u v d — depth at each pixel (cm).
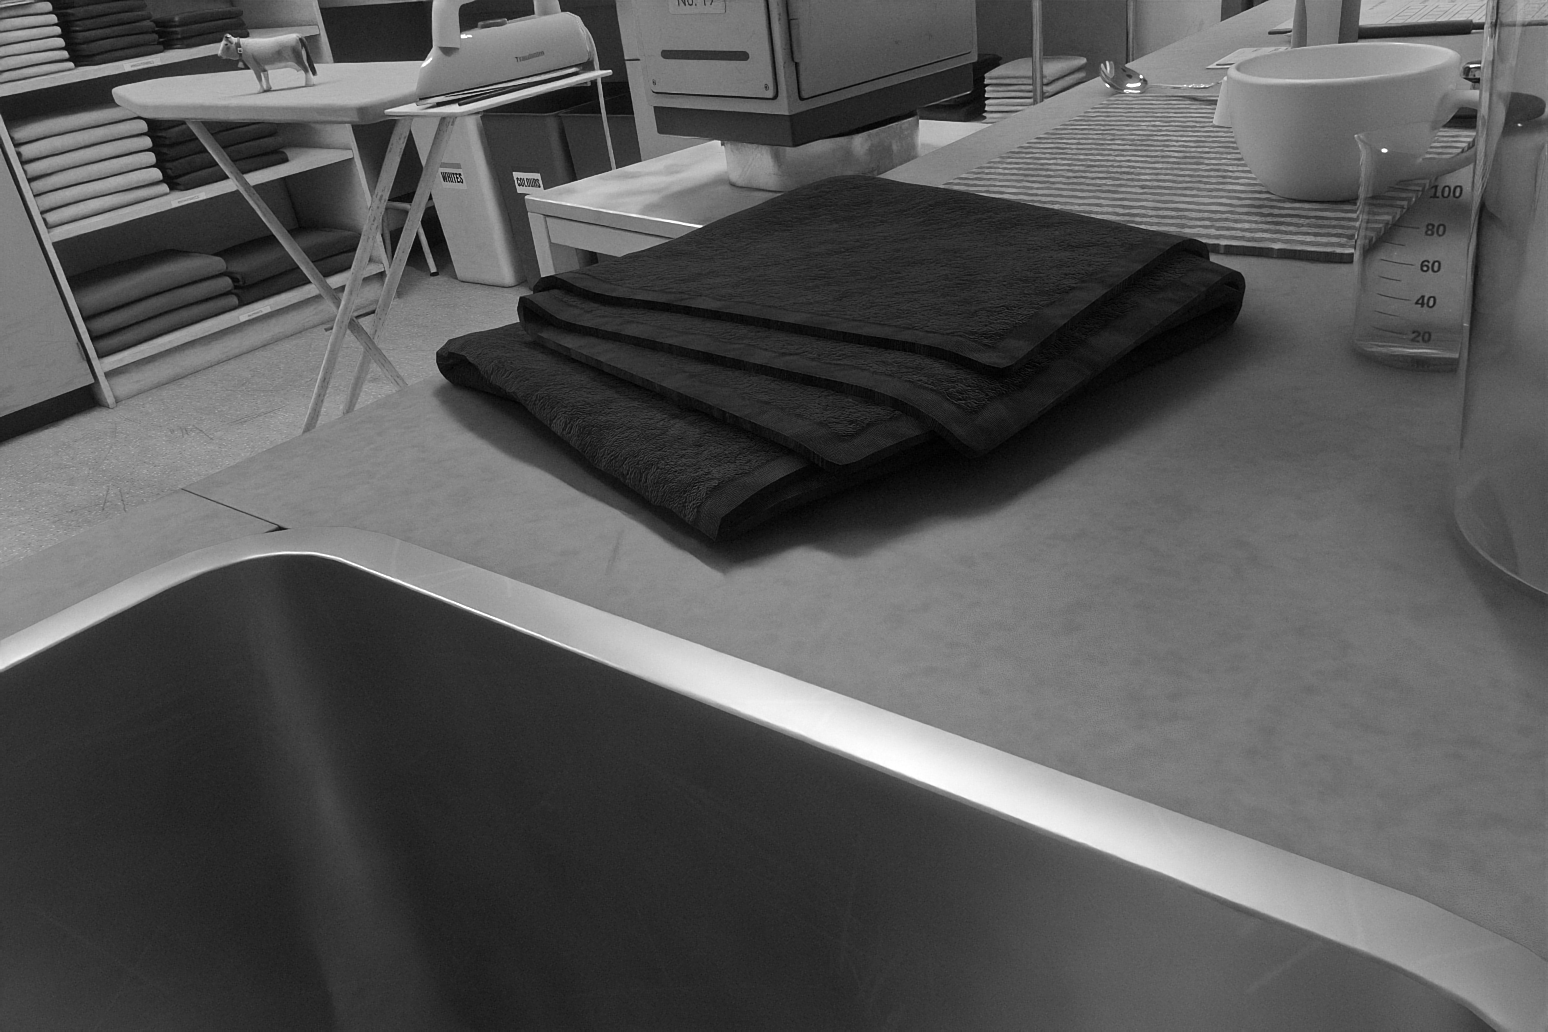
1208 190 60.8
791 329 42.5
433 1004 45.4
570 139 340.6
